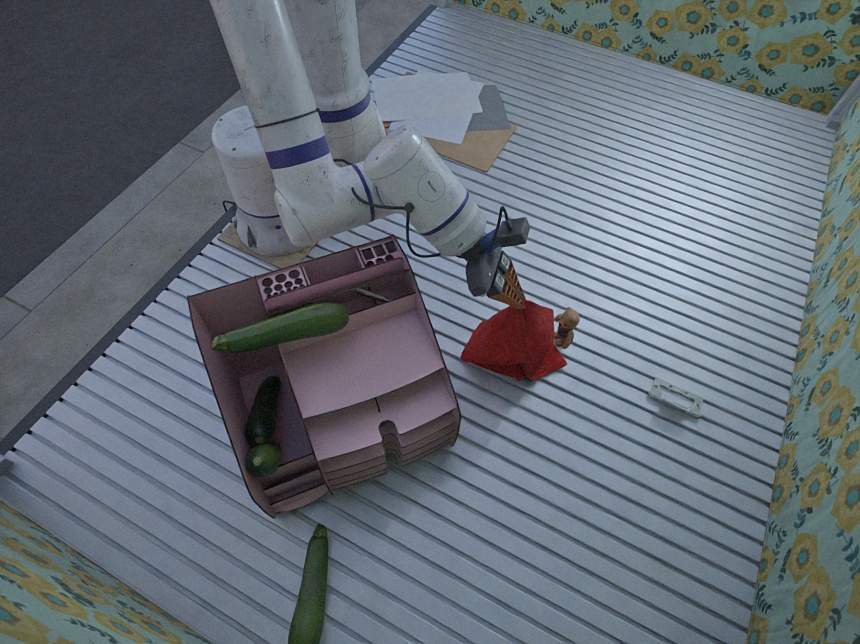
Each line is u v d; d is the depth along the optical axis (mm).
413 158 761
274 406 963
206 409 1065
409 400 880
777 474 1021
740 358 1158
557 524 968
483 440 1046
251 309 919
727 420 1082
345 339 889
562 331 1119
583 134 1527
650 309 1218
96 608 649
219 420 1065
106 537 947
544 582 917
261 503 853
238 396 991
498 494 993
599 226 1346
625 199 1398
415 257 1278
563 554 941
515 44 1751
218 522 965
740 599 912
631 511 983
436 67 1674
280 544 937
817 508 854
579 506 985
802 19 1454
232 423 839
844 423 885
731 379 1135
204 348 819
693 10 1558
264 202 1135
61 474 990
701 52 1632
